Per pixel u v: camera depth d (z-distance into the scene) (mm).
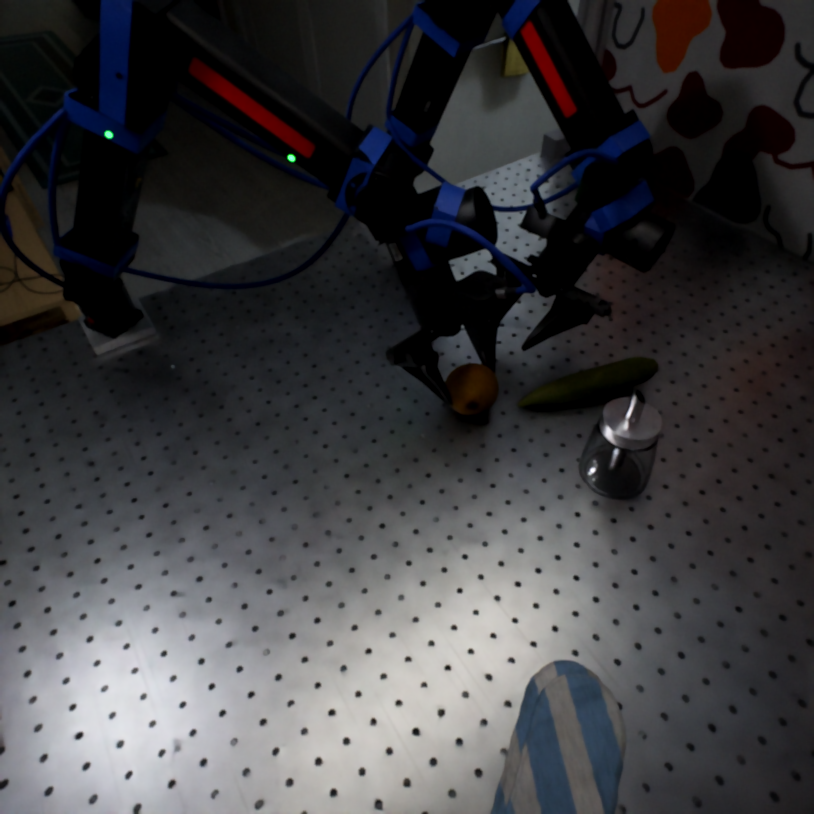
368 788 501
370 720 535
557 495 677
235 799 500
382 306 903
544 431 737
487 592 605
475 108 2210
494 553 632
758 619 584
